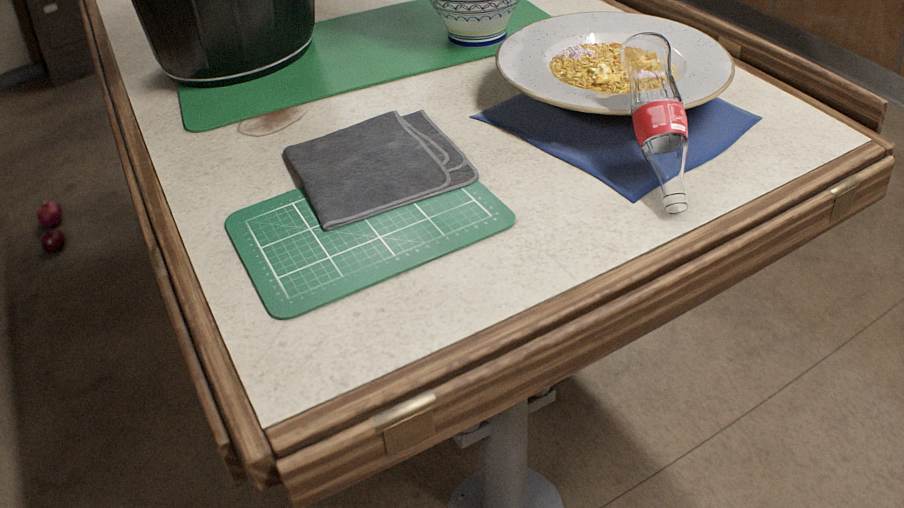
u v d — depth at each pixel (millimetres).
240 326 600
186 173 797
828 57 2564
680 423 1411
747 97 848
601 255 639
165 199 762
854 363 1481
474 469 1369
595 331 596
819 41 2574
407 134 806
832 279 1692
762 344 1551
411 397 545
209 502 1338
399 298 614
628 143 777
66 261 1965
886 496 1221
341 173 749
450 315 594
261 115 888
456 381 548
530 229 674
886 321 1566
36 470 1402
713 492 1281
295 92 920
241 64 933
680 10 1001
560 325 592
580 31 908
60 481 1380
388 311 603
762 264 689
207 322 606
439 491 1336
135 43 1139
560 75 824
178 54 918
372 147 789
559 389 1506
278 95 917
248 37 911
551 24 920
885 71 2355
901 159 2082
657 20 914
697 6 3085
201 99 931
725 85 762
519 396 589
